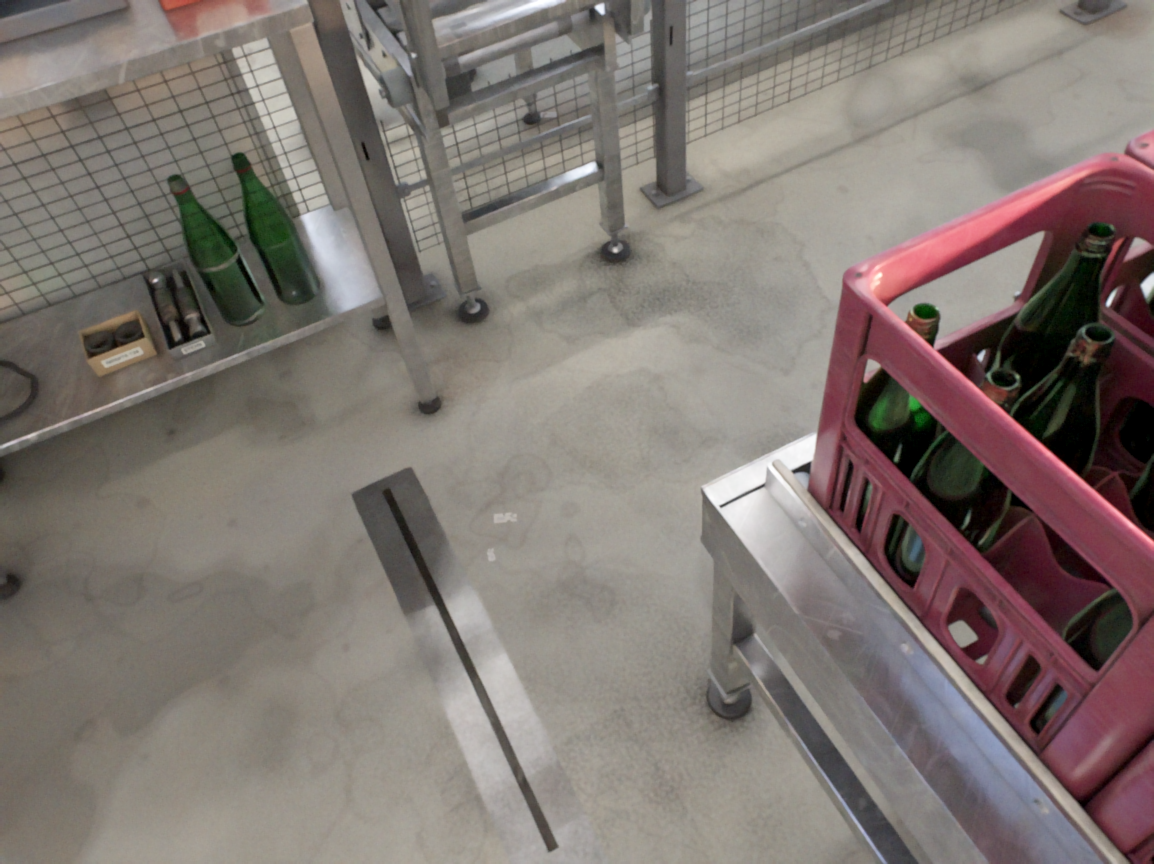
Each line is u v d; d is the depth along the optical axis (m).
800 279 2.260
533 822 1.557
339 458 2.076
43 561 1.994
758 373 2.094
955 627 1.684
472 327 2.283
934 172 2.441
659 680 1.681
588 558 1.850
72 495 2.094
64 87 1.345
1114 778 0.815
